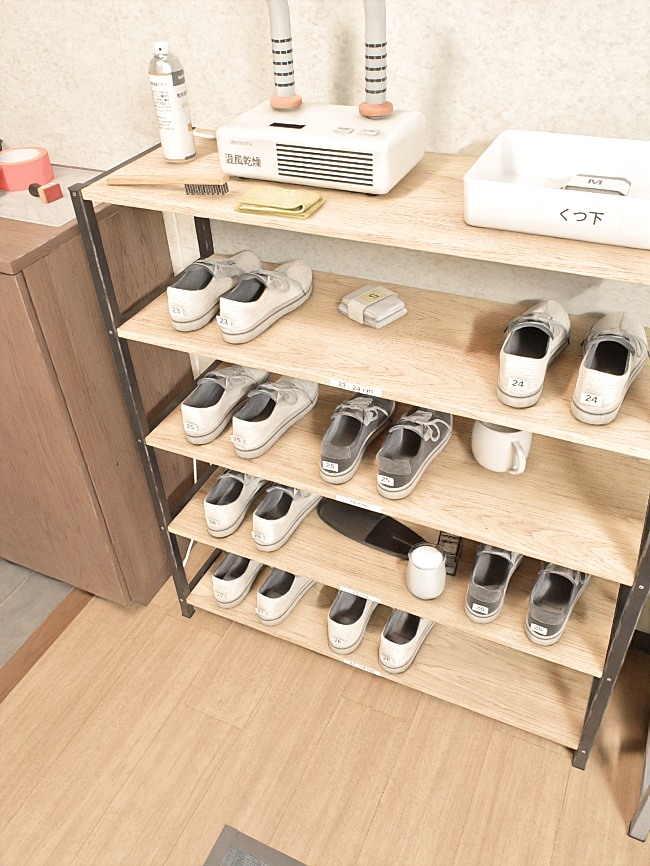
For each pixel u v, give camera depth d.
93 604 1.723
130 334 1.192
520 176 1.009
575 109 1.002
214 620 1.671
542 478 1.214
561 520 1.138
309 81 1.139
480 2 0.975
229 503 1.505
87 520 1.479
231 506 1.431
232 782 1.378
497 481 1.213
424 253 1.229
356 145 0.937
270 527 1.382
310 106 1.068
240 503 1.464
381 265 1.278
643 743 1.402
